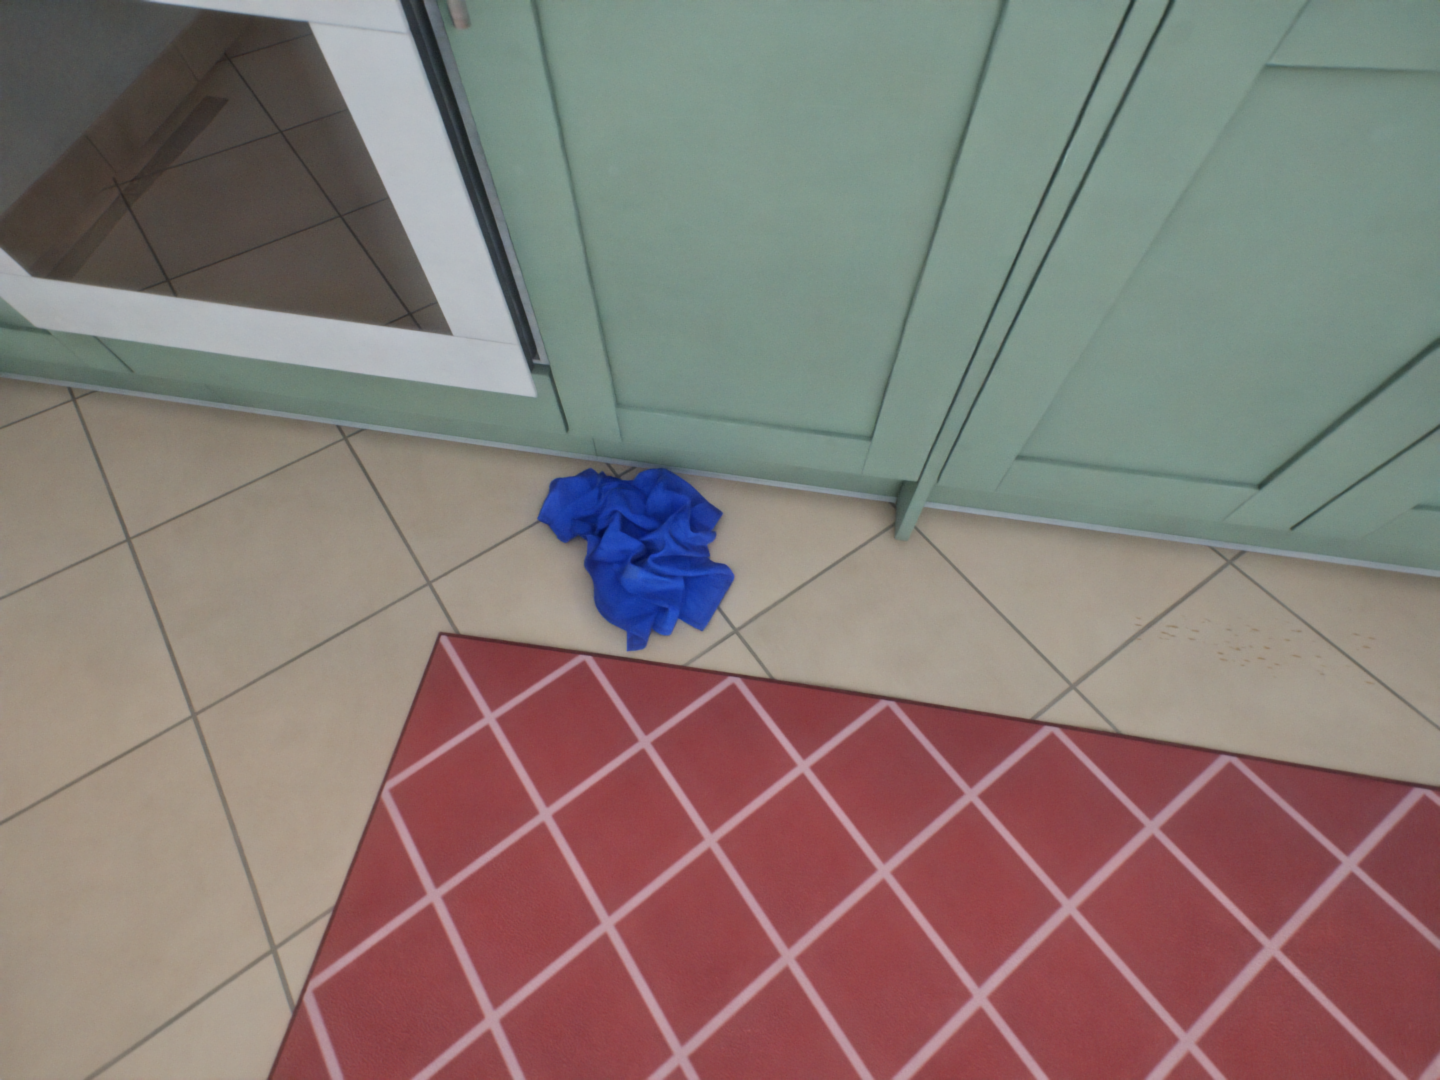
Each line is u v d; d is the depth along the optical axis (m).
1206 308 0.646
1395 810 0.872
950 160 0.568
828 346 0.756
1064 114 0.520
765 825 0.861
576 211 0.661
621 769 0.894
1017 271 0.633
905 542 1.052
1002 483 0.895
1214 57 0.479
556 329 0.792
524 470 1.119
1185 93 0.498
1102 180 0.555
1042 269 0.628
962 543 1.050
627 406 0.898
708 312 0.743
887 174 0.585
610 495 1.020
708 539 1.035
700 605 1.001
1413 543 0.867
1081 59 0.490
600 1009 0.777
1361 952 0.804
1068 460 0.850
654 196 0.638
